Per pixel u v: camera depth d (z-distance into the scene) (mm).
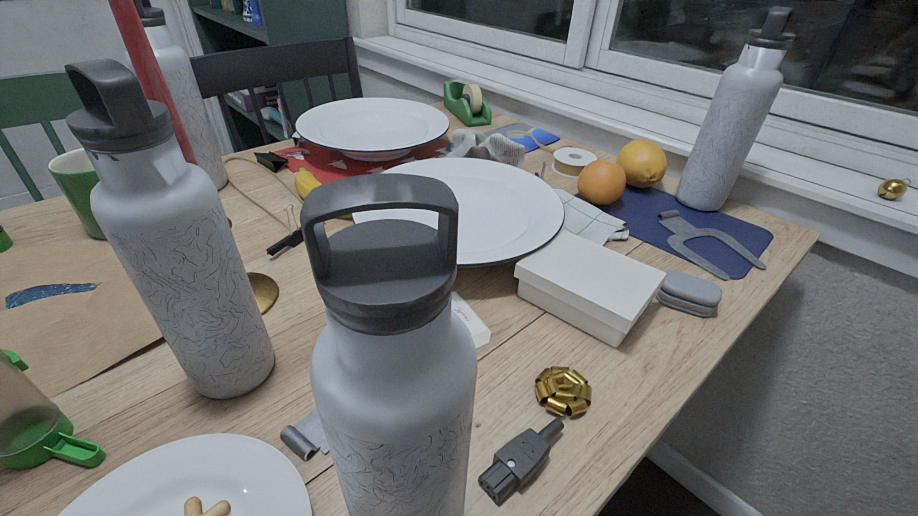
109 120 246
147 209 263
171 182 272
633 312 418
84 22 1535
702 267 553
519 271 475
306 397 386
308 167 747
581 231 605
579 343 447
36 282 492
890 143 688
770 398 836
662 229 624
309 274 521
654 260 566
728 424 930
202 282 305
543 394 380
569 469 342
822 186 639
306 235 131
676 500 1059
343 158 780
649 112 880
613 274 463
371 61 1347
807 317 730
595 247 502
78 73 251
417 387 161
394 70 1279
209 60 830
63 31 1511
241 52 867
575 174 747
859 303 667
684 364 430
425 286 141
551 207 566
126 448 344
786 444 850
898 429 697
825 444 794
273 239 576
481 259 469
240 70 881
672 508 1044
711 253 580
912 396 665
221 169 668
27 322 415
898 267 607
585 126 884
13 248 543
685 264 561
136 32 311
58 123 1618
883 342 665
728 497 997
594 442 361
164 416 367
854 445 757
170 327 320
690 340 456
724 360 876
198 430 358
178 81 568
